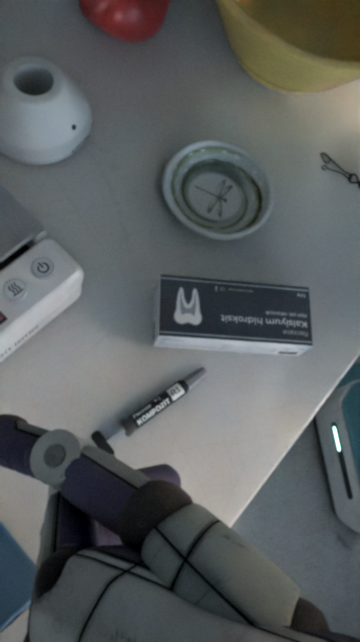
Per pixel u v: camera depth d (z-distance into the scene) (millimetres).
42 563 151
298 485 1344
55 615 137
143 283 464
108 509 157
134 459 417
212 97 541
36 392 418
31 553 382
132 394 432
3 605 356
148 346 447
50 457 169
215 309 436
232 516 418
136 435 423
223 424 439
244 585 132
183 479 419
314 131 553
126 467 164
